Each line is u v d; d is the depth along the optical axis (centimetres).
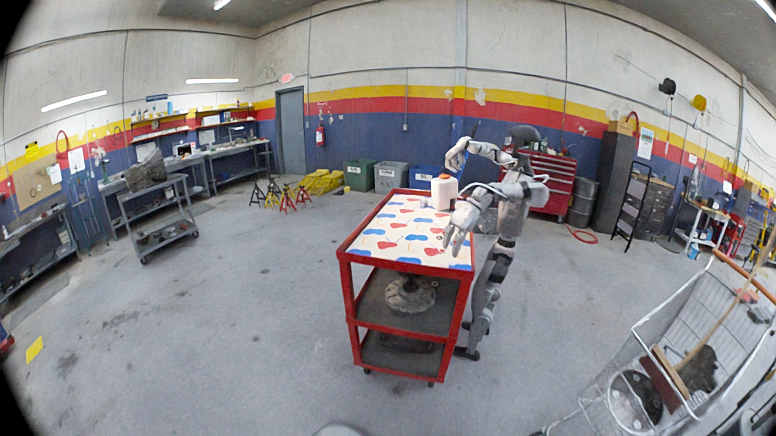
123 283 135.0
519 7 258.5
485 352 131.5
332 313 161.4
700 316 102.2
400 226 109.5
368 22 347.4
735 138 133.6
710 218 215.4
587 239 273.5
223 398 83.7
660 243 248.2
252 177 530.4
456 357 129.5
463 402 100.4
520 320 155.1
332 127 450.8
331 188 432.4
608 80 249.9
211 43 327.5
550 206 312.9
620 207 265.3
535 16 255.8
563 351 122.8
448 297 114.3
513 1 257.1
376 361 113.2
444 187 121.8
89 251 151.7
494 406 95.9
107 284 123.3
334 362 123.1
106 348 68.1
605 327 133.6
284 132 514.3
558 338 134.0
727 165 164.0
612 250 243.0
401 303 102.7
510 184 69.3
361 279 200.9
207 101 374.9
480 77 329.4
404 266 78.2
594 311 152.1
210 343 115.6
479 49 311.6
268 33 409.1
